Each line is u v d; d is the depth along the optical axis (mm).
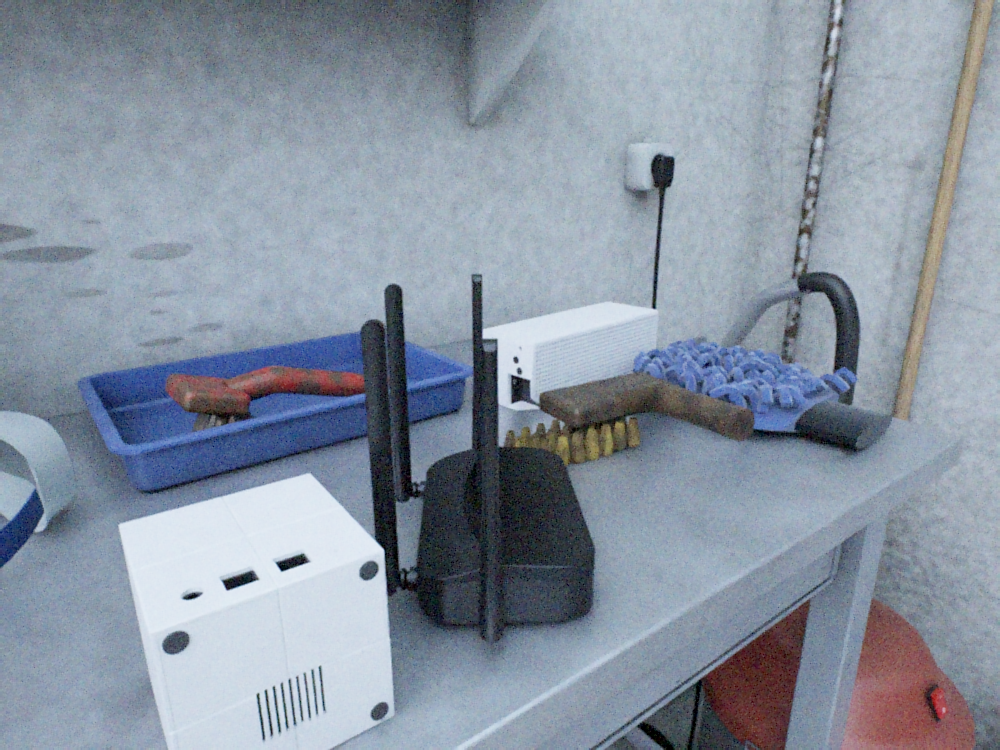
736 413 477
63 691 317
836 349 1084
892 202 1144
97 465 561
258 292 777
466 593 351
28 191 623
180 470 517
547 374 674
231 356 736
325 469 552
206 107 697
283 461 568
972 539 1142
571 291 1091
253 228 756
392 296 430
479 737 291
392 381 449
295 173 770
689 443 603
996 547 1114
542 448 541
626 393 575
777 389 617
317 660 269
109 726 297
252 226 755
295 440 573
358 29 774
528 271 1023
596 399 578
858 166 1178
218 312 755
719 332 1384
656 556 427
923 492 1192
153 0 646
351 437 610
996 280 1044
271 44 720
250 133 729
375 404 337
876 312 1200
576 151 1023
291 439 570
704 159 1216
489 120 913
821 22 1183
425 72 838
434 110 859
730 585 401
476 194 930
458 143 892
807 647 713
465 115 889
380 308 881
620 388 607
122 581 402
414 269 899
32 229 632
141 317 708
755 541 443
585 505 492
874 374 1223
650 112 1101
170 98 675
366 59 788
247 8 697
